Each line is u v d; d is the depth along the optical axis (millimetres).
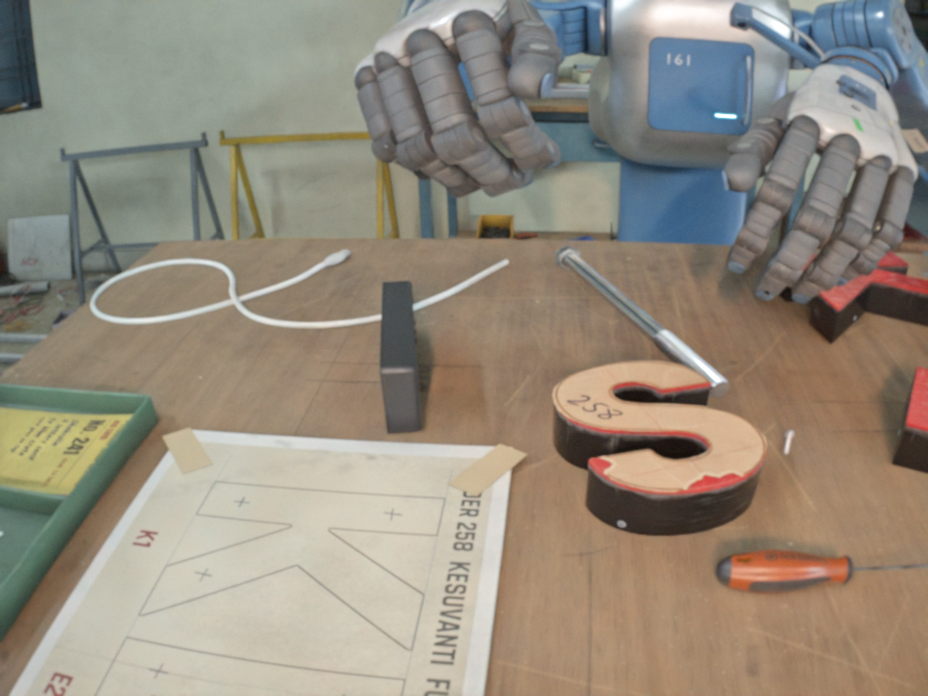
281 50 2428
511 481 479
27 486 457
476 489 464
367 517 442
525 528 437
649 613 368
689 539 419
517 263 816
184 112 2573
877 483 449
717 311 696
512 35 421
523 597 385
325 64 2443
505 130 405
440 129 412
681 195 1545
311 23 2369
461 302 729
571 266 766
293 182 2683
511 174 436
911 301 652
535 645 353
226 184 2710
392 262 829
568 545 421
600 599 380
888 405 534
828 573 359
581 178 2569
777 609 360
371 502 455
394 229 2622
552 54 380
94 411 550
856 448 487
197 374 614
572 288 752
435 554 411
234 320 708
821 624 346
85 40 2443
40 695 299
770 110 518
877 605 352
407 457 497
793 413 533
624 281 765
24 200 2822
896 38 539
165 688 315
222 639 349
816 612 354
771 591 362
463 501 454
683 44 1169
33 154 2708
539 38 400
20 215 2862
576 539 426
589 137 1911
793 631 344
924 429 440
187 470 483
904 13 557
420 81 415
